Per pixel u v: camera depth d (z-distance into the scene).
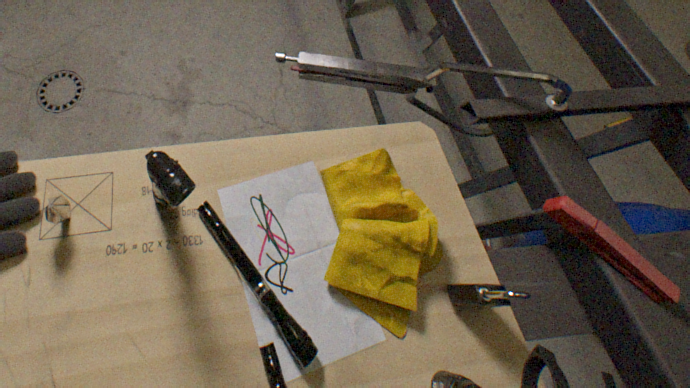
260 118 1.482
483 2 0.641
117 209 0.481
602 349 1.185
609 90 0.540
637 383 0.429
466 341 0.436
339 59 0.608
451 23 0.647
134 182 0.499
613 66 0.630
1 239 0.440
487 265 0.476
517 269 0.493
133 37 1.636
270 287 0.449
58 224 0.469
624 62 0.615
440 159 0.540
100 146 1.391
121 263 0.452
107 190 0.492
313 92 1.553
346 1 1.698
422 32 1.742
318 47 1.666
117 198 0.488
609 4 0.656
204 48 1.629
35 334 0.416
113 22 1.670
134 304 0.433
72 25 1.649
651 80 0.586
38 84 1.501
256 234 0.476
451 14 0.646
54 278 0.442
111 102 1.480
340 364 0.418
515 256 0.501
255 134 1.448
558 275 0.493
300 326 0.419
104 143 1.397
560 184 0.493
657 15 1.880
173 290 0.442
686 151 0.555
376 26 1.744
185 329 0.425
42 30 1.628
